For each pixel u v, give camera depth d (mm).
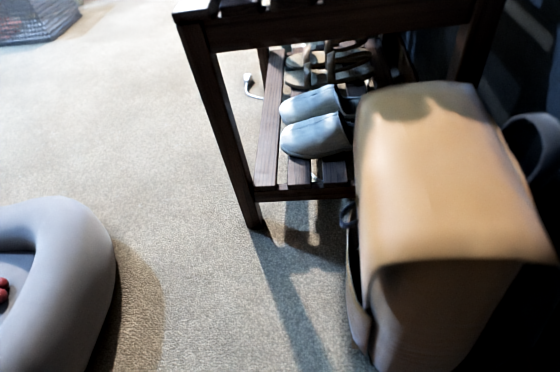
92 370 647
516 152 503
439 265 298
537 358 481
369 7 436
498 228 288
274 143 792
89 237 680
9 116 1346
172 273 763
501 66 531
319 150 720
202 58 493
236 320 670
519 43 480
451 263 292
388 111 418
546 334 457
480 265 290
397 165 358
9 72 1631
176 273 761
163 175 984
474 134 367
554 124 322
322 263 725
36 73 1579
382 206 335
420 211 313
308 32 464
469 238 286
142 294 739
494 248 277
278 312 669
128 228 869
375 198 345
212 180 941
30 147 1180
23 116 1330
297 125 747
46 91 1443
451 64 507
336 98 772
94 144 1136
